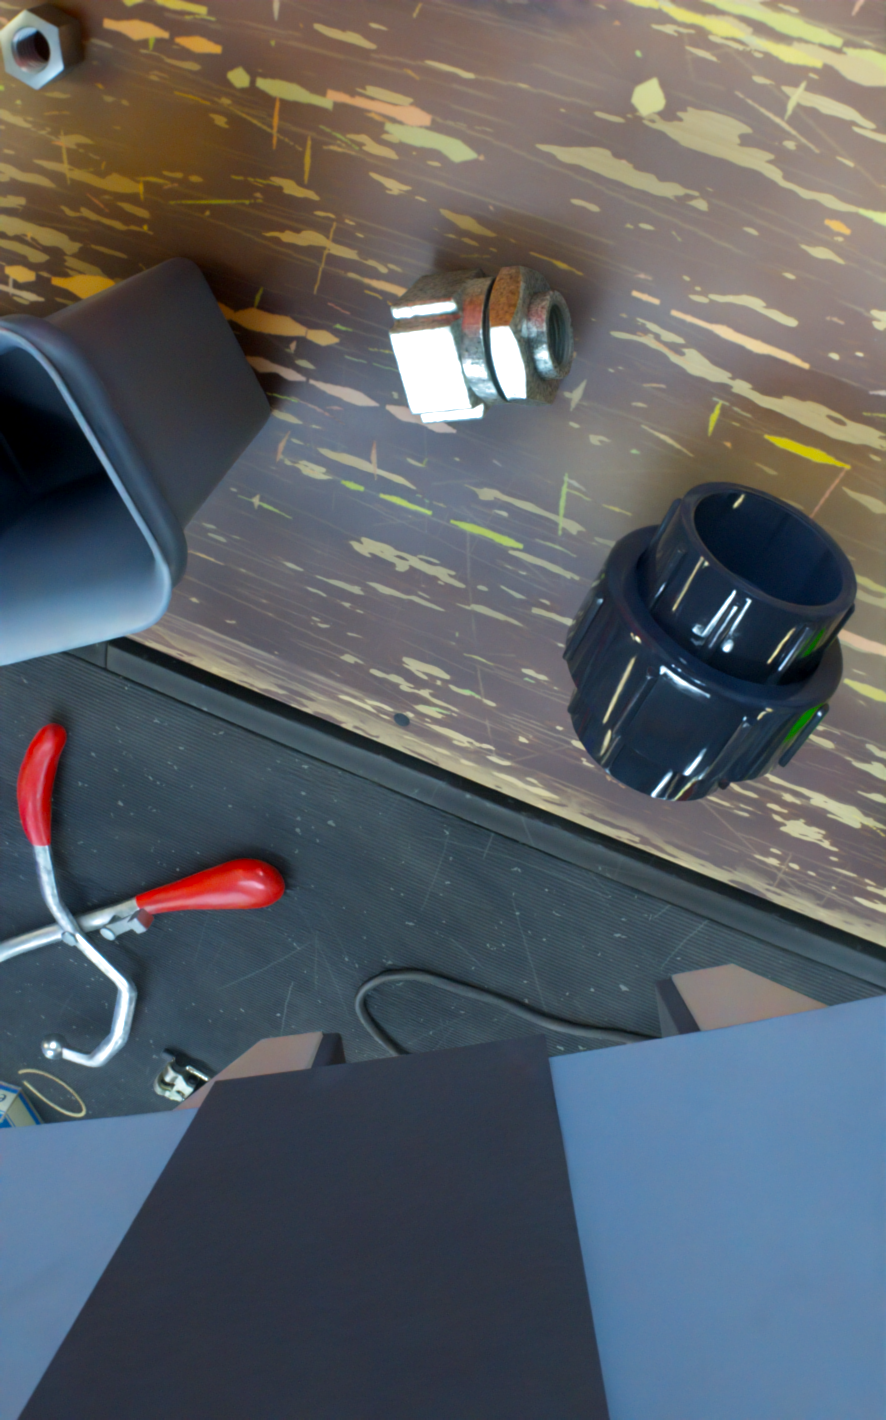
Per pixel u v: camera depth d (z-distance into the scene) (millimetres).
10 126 505
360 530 586
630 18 403
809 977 692
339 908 793
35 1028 1059
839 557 472
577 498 537
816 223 428
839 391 466
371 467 562
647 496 525
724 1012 115
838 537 506
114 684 729
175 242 519
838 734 569
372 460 559
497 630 597
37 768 770
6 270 555
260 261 512
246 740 721
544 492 540
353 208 484
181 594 651
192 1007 936
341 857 759
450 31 425
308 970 850
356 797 720
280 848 774
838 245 431
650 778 500
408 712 650
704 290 459
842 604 449
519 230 468
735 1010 115
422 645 618
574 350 493
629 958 732
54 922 928
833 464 487
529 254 473
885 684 543
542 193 456
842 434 477
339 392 542
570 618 579
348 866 763
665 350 480
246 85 463
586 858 690
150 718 737
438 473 552
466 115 445
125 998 917
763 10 386
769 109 408
